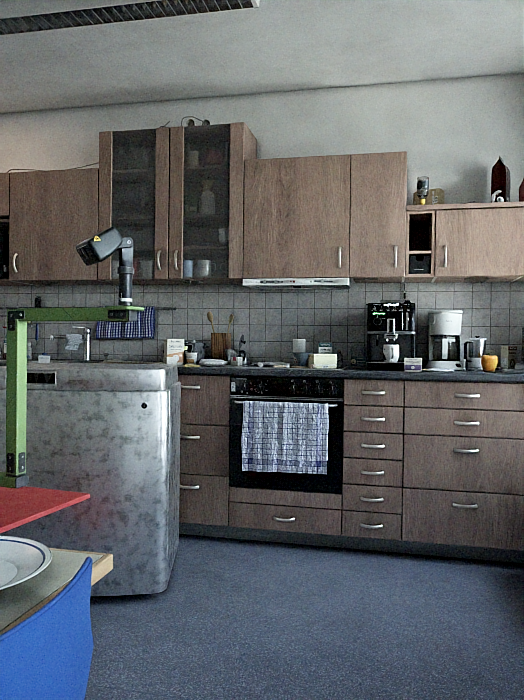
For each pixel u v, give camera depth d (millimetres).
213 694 1894
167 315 3943
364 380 3108
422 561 3075
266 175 3450
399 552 3177
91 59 3367
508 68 3409
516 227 3165
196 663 2075
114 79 3622
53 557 989
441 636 2289
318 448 3108
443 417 3026
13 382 1354
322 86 3682
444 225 3243
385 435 3088
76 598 748
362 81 3604
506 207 3181
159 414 2545
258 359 3815
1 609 797
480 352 3238
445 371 3081
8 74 3573
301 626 2355
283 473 3206
